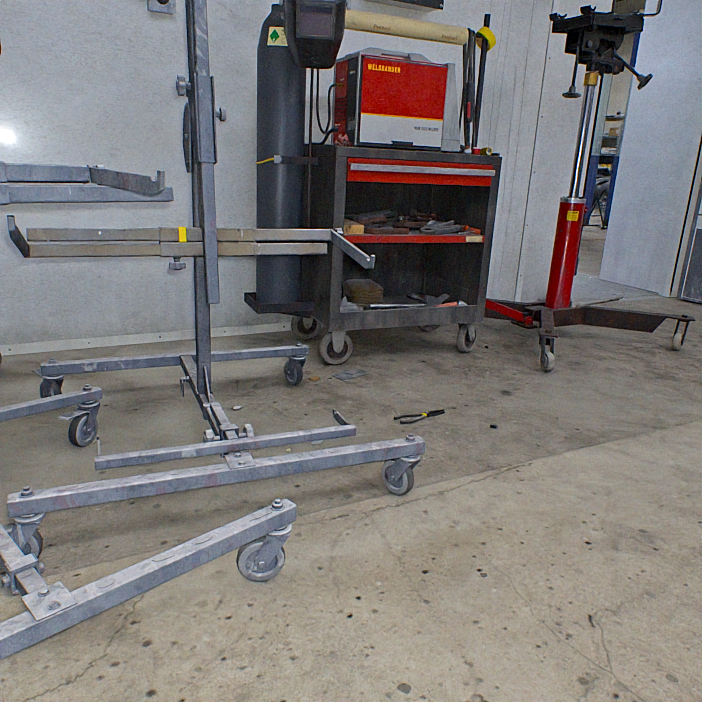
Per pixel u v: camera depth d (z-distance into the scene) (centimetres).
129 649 110.4
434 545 145.1
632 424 221.2
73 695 100.6
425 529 151.3
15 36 229.2
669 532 155.5
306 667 108.6
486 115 336.3
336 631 117.2
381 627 118.8
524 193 364.2
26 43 231.4
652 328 319.2
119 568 131.4
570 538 150.7
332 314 254.0
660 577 137.9
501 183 354.2
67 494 127.5
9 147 238.2
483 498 166.7
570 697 105.3
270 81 240.8
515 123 346.9
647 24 457.7
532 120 351.9
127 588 102.8
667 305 426.6
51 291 259.5
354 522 152.6
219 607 121.7
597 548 147.3
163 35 252.1
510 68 335.0
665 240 461.8
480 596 128.8
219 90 268.2
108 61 245.5
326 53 221.3
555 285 320.2
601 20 272.6
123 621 116.8
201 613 119.9
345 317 256.8
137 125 257.0
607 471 185.5
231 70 268.2
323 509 157.5
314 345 293.8
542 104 351.4
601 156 1495.6
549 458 191.8
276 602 123.9
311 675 106.9
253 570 128.4
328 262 251.7
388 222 283.2
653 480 181.5
